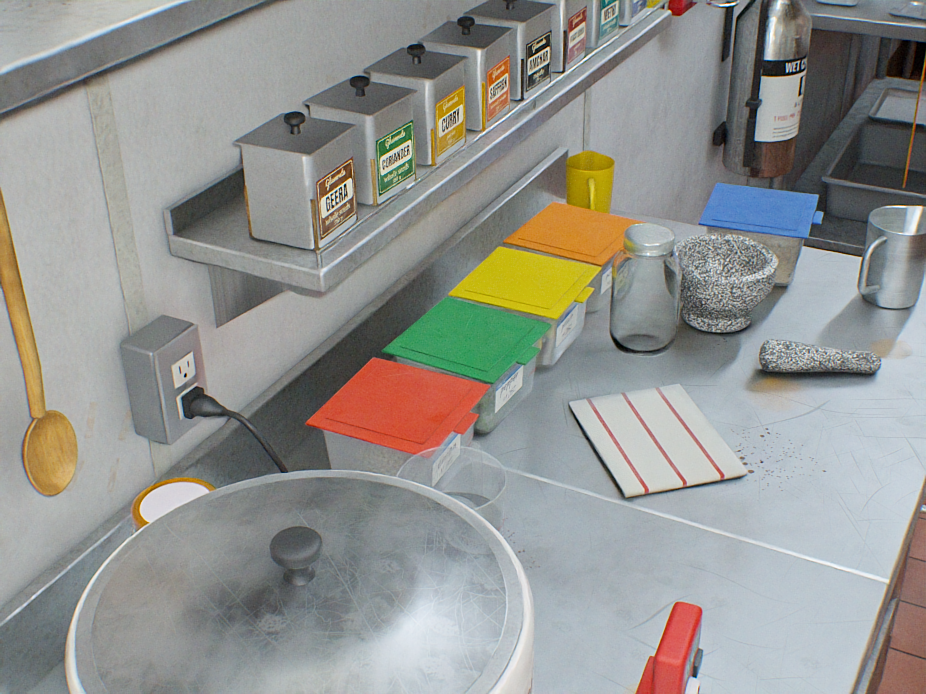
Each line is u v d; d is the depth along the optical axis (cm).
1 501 119.9
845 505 150.1
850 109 449.7
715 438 160.9
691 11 274.8
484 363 160.2
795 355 173.4
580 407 167.8
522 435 163.9
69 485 128.1
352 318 171.2
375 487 115.2
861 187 360.5
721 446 159.4
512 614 100.8
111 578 105.0
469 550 107.1
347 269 128.4
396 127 136.6
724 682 126.0
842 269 202.7
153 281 132.6
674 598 136.7
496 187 204.6
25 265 115.7
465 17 154.6
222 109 136.4
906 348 181.1
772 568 140.6
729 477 154.6
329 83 153.9
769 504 150.6
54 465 120.6
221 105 136.1
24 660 124.8
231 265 129.8
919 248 185.2
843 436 162.4
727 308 180.8
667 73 269.8
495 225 202.3
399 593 99.8
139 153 126.1
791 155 306.6
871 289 188.4
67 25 76.9
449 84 145.3
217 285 140.6
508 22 160.9
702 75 293.2
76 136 117.8
